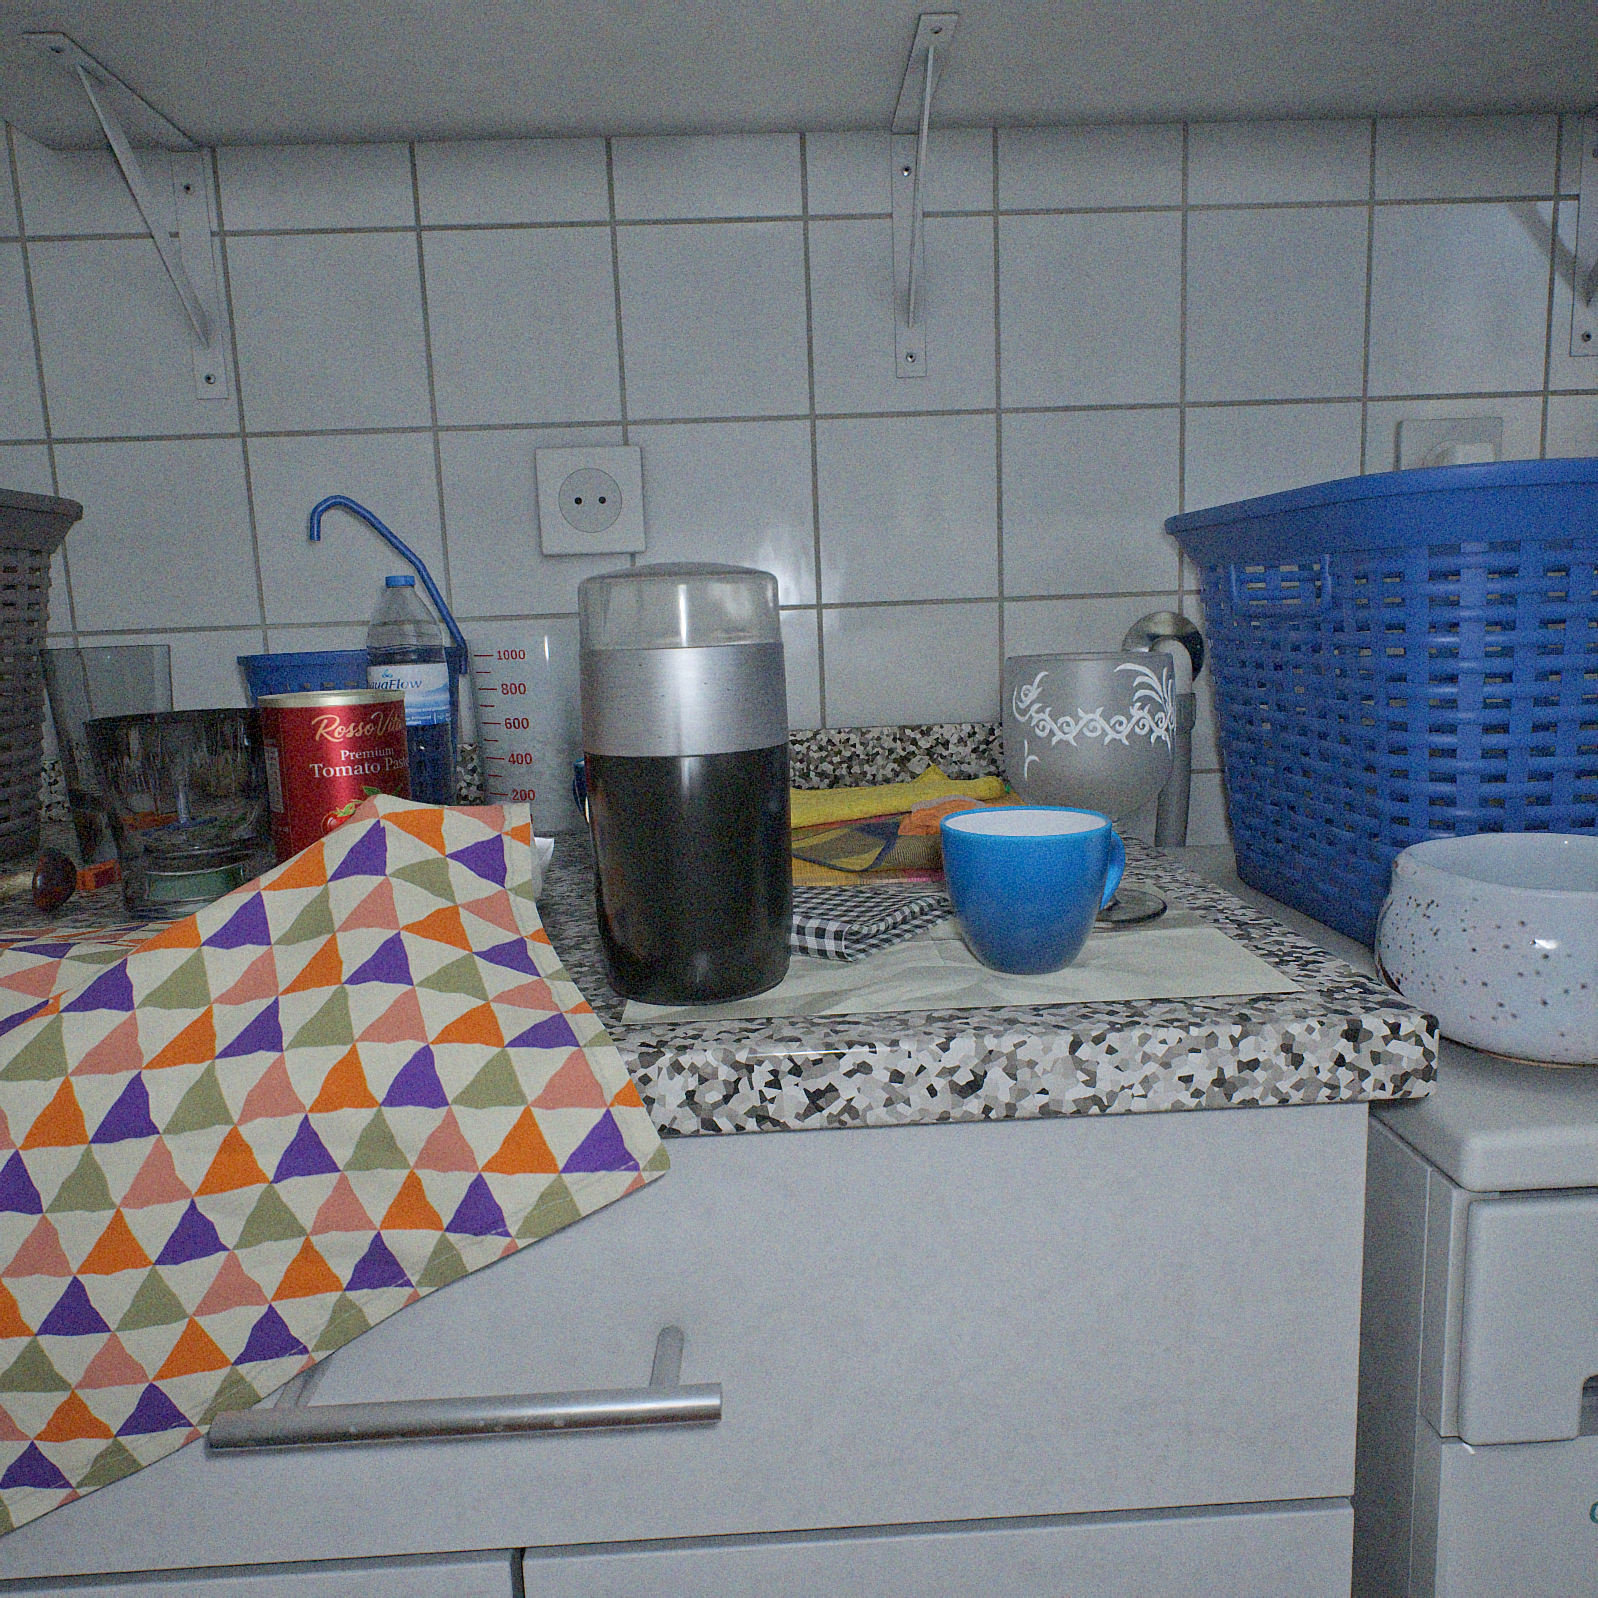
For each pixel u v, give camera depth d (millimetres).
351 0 703
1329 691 654
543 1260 432
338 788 609
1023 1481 453
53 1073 396
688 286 935
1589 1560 462
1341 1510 461
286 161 910
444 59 780
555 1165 392
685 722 425
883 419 956
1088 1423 451
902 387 953
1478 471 528
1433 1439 462
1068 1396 449
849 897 589
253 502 947
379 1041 403
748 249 933
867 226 933
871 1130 429
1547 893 451
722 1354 441
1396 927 506
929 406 956
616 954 452
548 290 931
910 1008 436
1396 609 583
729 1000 449
